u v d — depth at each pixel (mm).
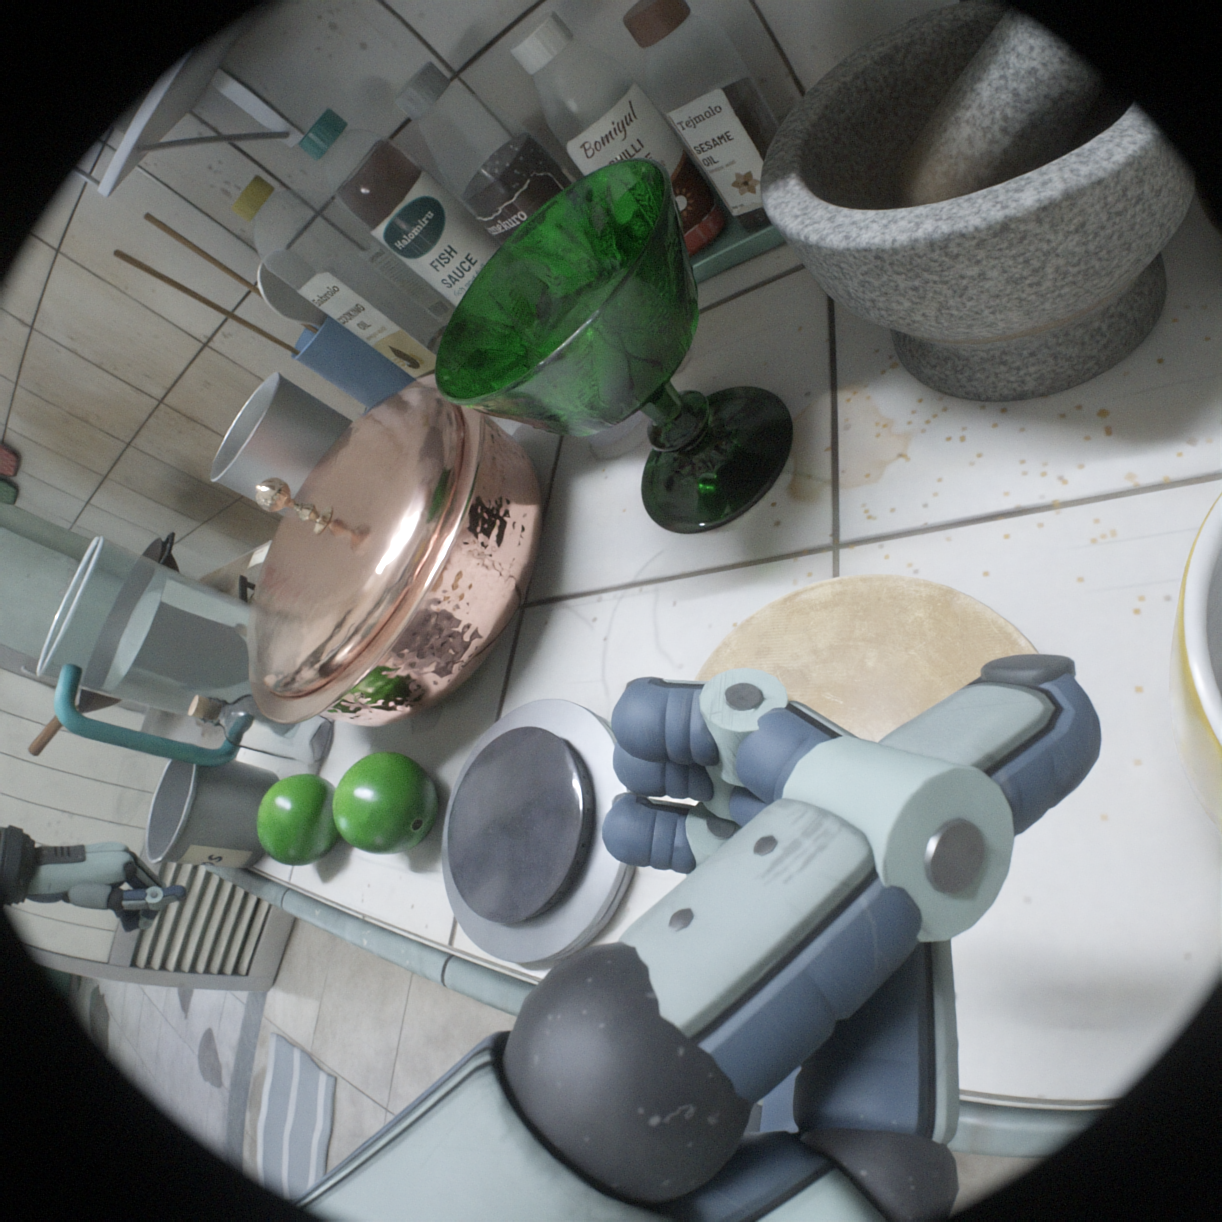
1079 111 164
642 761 96
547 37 303
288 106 422
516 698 353
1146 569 189
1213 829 150
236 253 564
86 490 1112
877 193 245
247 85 403
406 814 319
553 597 369
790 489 295
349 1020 1489
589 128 342
